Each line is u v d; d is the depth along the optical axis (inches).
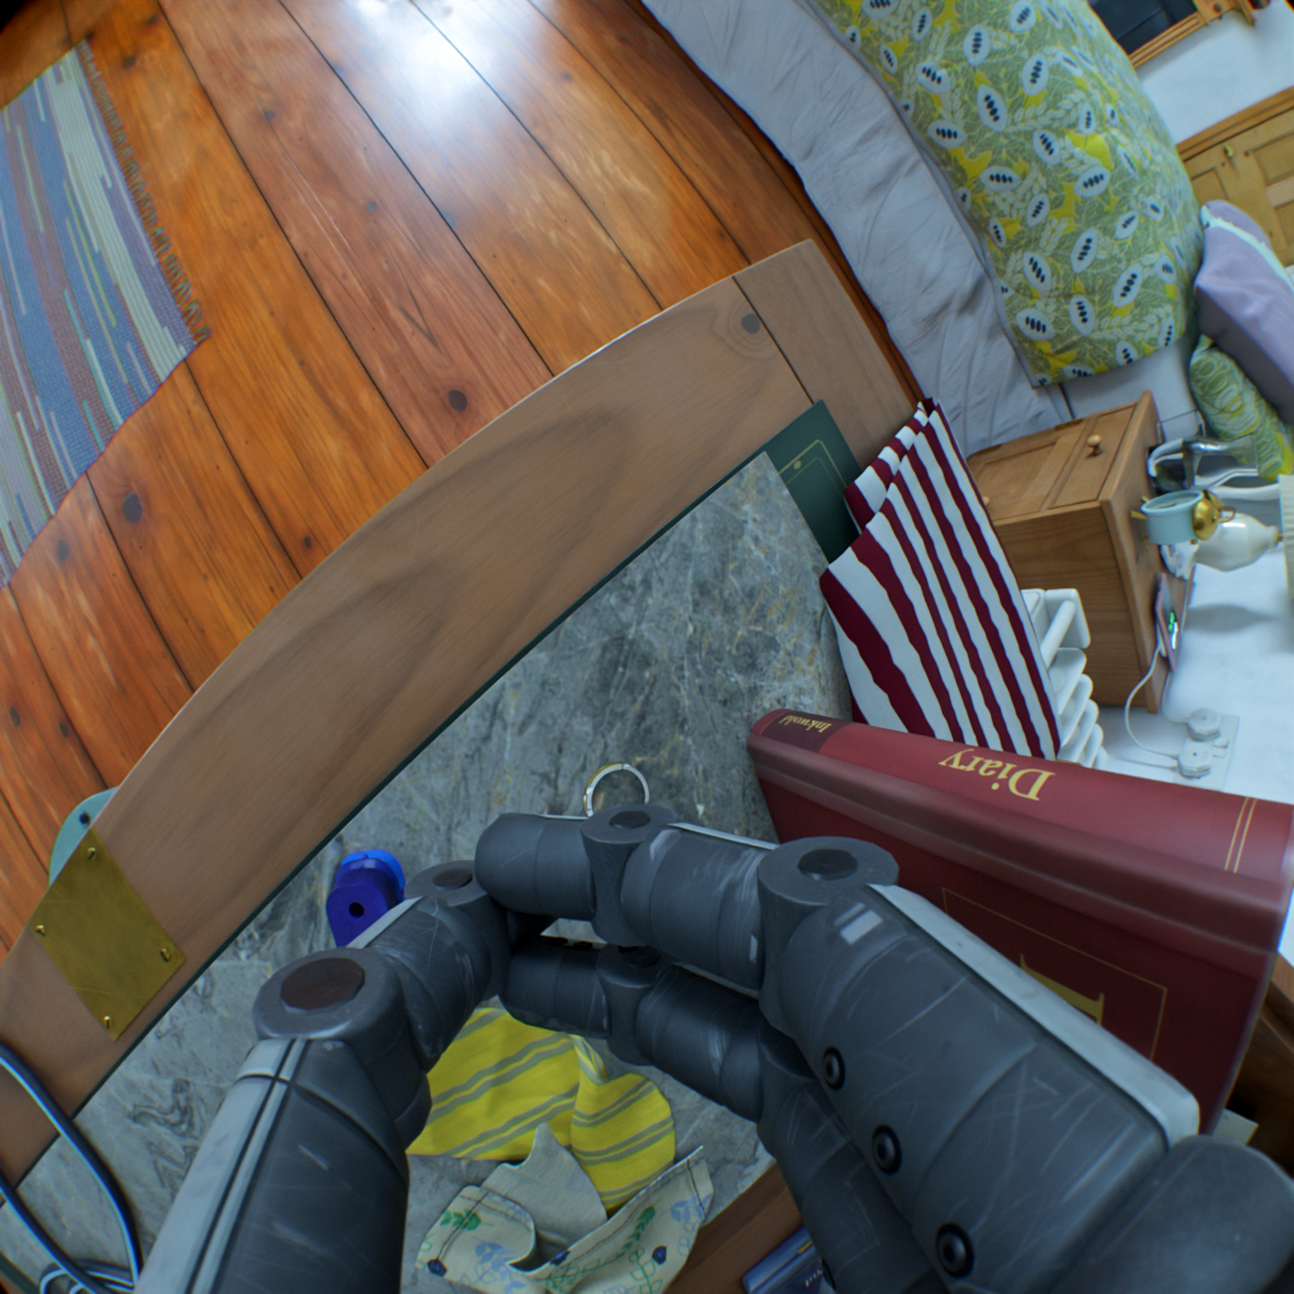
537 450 5.93
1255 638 21.08
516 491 5.87
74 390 21.48
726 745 6.69
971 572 8.20
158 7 16.94
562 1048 5.89
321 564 5.12
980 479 37.41
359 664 5.31
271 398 28.15
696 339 6.60
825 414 7.31
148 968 4.19
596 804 6.12
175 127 21.65
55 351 20.22
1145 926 2.05
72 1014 3.60
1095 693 28.64
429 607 5.57
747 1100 2.26
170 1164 3.85
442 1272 4.97
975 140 25.11
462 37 30.16
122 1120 3.63
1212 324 21.02
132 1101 3.75
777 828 6.82
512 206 33.22
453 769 5.55
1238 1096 6.98
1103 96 18.81
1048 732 9.28
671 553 6.37
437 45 29.47
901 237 37.08
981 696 8.30
